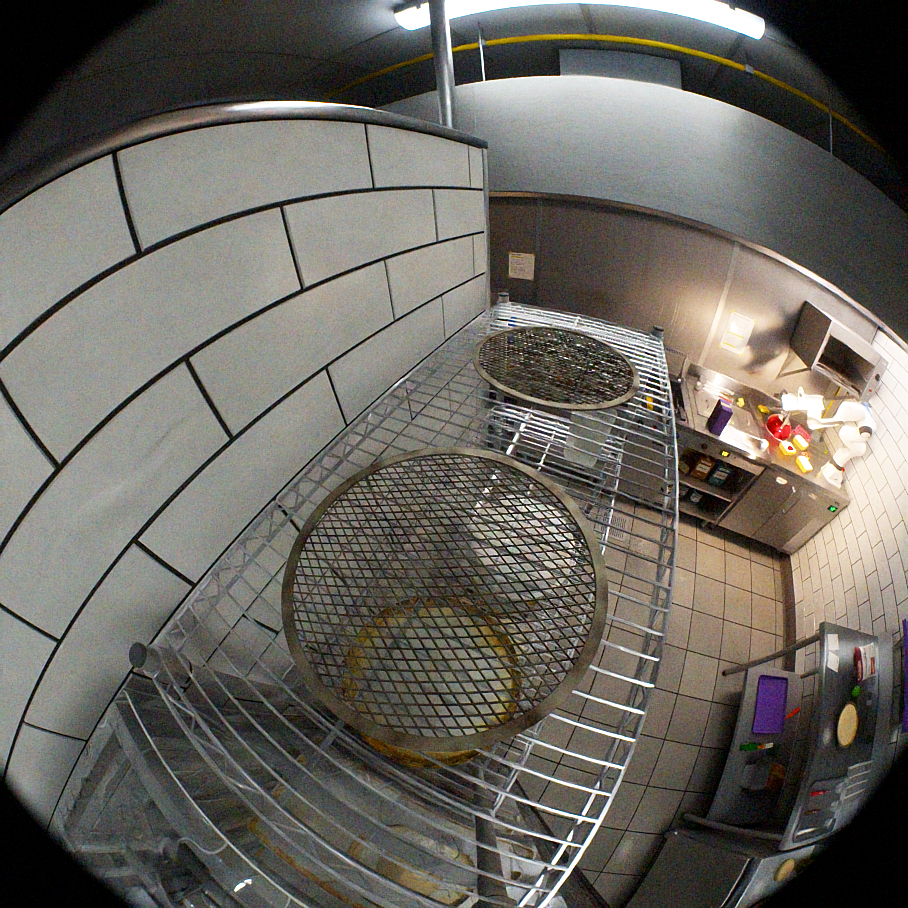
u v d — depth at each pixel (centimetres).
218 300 21.2
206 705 28.5
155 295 15.8
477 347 51.4
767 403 157.0
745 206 49.8
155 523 21.5
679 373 181.2
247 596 34.4
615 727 115.3
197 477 25.1
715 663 123.5
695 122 38.8
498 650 45.7
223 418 26.3
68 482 12.7
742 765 58.3
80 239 7.9
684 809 63.7
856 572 67.0
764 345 136.9
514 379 44.2
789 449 122.3
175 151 10.3
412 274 44.4
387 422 52.9
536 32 42.6
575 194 83.9
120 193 8.8
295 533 40.5
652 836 58.0
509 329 56.4
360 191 29.1
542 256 194.3
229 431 27.5
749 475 143.0
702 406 160.2
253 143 15.4
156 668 17.1
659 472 181.2
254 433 30.3
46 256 5.9
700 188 56.5
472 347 74.2
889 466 53.2
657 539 194.7
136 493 19.1
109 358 14.1
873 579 50.2
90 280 10.3
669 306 167.8
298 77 66.6
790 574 136.6
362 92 104.5
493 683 41.8
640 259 158.1
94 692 12.9
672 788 77.3
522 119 69.1
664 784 81.1
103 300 11.9
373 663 45.2
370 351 42.9
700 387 170.1
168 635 20.3
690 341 174.0
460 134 36.9
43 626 9.1
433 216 42.7
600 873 49.2
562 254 185.7
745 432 140.6
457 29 45.4
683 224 124.4
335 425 41.7
